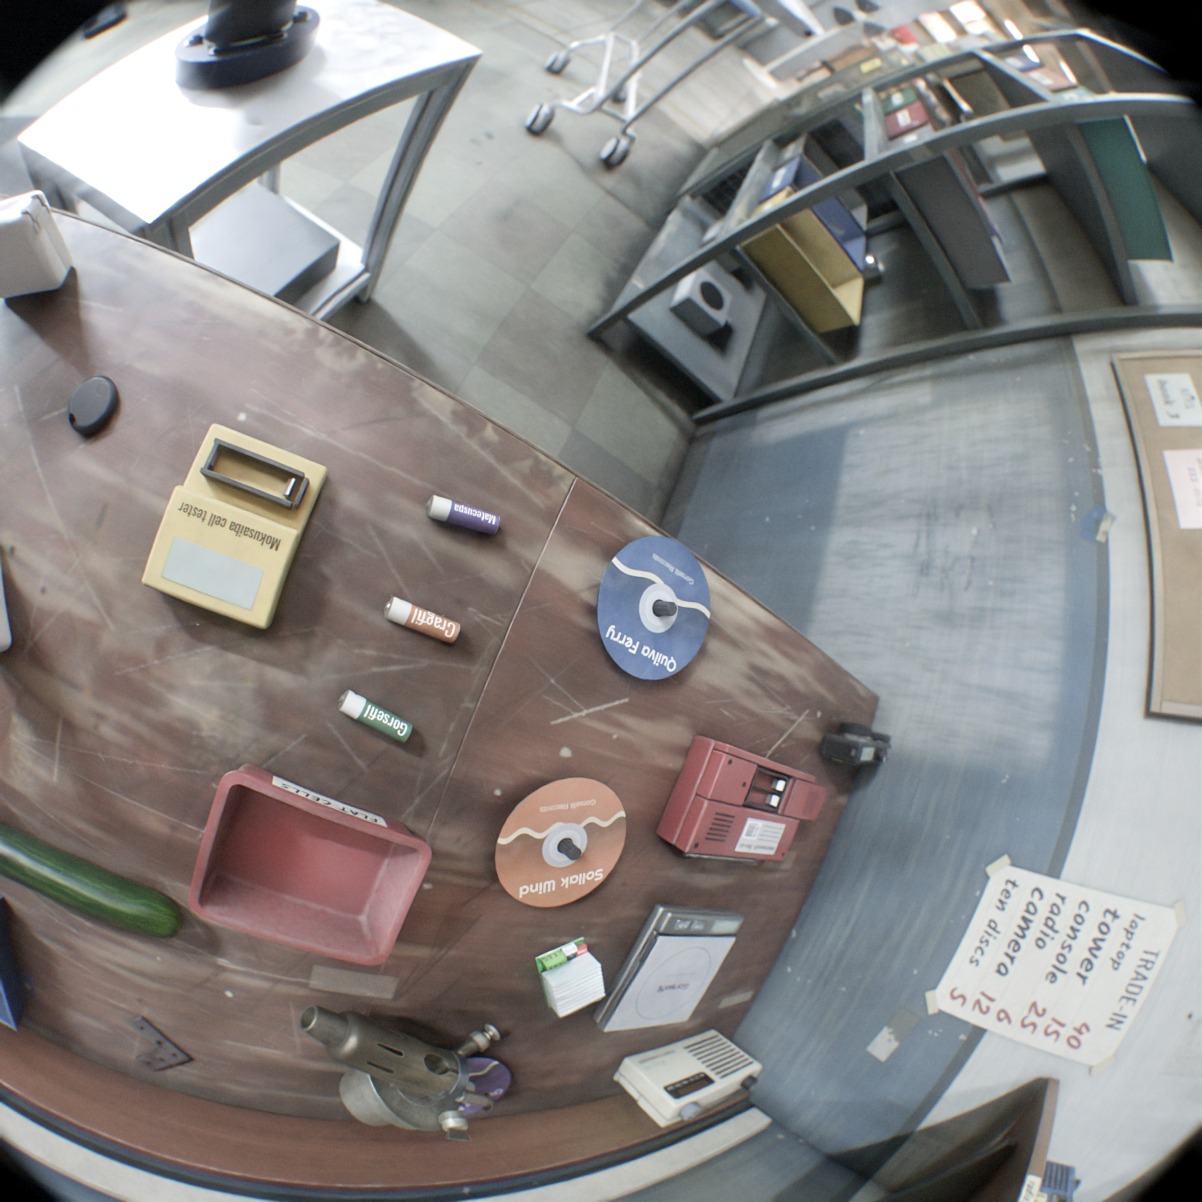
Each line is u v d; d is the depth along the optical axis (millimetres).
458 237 963
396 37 224
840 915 567
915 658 650
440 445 305
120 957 174
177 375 200
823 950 557
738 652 474
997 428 629
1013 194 616
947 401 733
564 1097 400
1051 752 428
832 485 916
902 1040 392
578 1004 366
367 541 285
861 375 947
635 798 416
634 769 413
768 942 575
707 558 1149
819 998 518
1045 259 548
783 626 513
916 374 814
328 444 264
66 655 174
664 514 1372
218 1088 194
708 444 1341
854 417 926
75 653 179
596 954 406
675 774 440
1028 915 358
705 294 1136
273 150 229
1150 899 229
